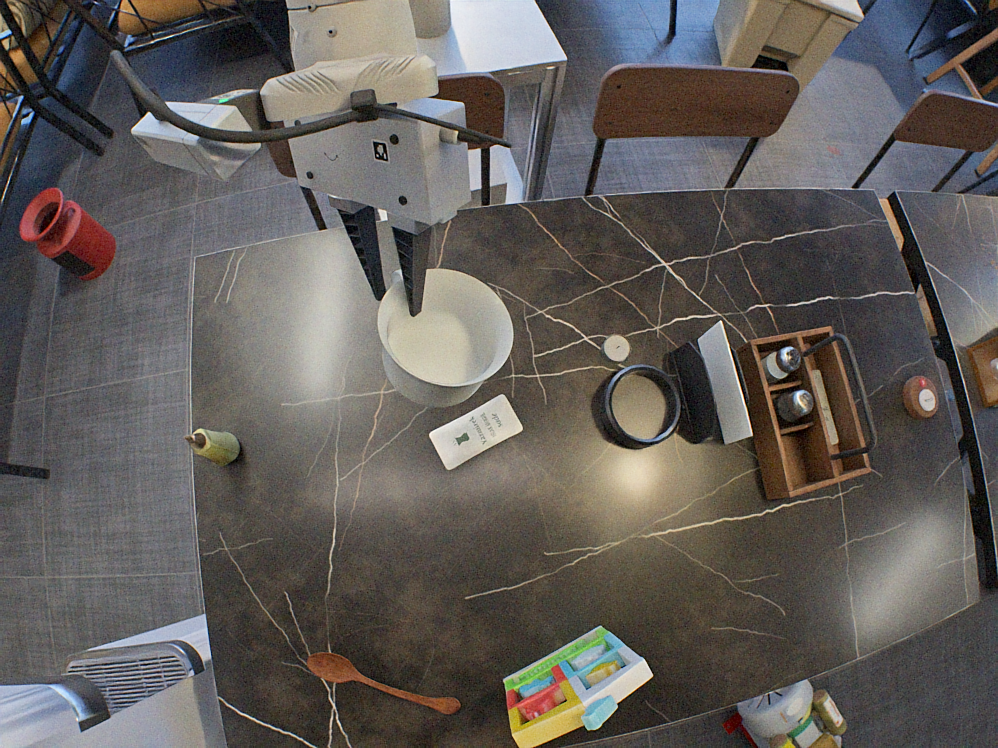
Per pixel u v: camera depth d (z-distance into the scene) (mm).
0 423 1432
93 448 1412
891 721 1186
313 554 637
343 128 293
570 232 737
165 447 1413
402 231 338
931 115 804
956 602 598
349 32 236
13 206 1644
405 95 233
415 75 227
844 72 1771
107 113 1734
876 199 761
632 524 642
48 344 1496
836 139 1671
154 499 1377
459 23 876
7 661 1242
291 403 682
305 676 600
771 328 702
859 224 747
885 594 608
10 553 1329
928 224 752
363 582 629
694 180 1607
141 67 1791
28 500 1372
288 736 580
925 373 685
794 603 612
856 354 693
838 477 592
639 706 588
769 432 620
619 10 1813
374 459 664
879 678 1224
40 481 1387
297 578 629
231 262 732
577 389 683
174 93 1738
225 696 591
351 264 727
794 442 655
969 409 673
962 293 720
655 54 1750
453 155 288
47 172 1675
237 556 635
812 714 1030
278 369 693
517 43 861
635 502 649
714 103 795
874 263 730
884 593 609
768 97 779
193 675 724
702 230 739
